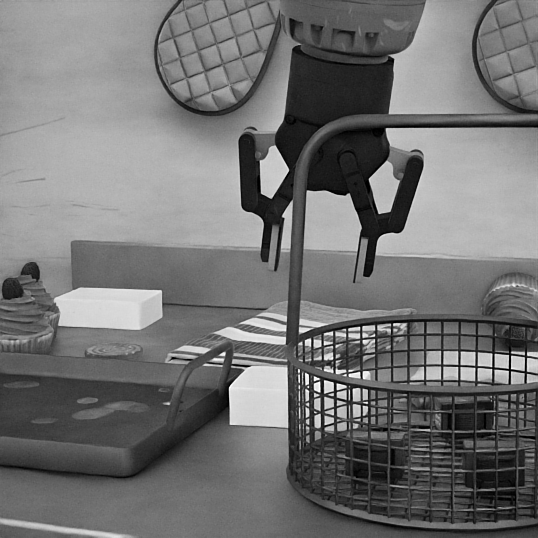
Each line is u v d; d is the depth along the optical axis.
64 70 1.491
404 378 1.088
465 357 1.156
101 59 1.471
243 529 0.740
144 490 0.811
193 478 0.833
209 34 1.352
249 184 0.917
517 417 0.722
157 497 0.798
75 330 1.308
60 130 1.505
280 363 1.088
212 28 1.350
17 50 1.510
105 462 0.835
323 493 0.772
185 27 1.361
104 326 1.313
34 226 1.539
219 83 1.357
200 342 1.166
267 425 0.948
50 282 1.543
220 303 1.417
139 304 1.298
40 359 1.103
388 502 0.739
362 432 0.801
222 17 1.343
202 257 1.416
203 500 0.791
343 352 1.099
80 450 0.840
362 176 0.905
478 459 0.763
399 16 0.839
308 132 0.900
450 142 1.335
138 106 1.463
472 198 1.336
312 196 1.401
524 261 1.284
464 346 1.206
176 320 1.351
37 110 1.513
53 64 1.495
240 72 1.346
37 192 1.530
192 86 1.369
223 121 1.427
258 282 1.396
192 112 1.387
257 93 1.406
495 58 1.246
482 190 1.331
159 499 0.794
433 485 0.801
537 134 1.301
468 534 0.727
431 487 0.728
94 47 1.472
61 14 1.481
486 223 1.335
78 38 1.477
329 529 0.738
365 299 1.353
